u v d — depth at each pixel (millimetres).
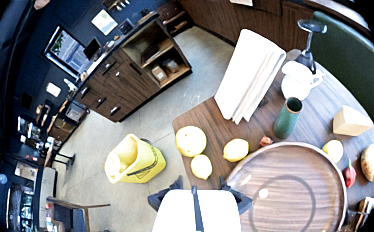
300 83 216
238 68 281
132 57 1326
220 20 1347
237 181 242
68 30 1839
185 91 1625
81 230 849
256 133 312
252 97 264
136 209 1187
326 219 98
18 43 1031
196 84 1585
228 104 331
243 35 237
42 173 2788
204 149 370
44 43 1707
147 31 1475
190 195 155
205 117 418
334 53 258
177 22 2586
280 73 339
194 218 106
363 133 118
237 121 343
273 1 460
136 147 1257
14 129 2784
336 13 153
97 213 1446
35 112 2920
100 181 1721
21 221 1154
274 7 493
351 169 110
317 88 249
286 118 204
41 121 3315
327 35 247
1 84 1142
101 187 1646
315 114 234
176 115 1515
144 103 1936
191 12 2064
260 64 212
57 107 3259
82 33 2069
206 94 1431
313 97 251
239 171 243
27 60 1683
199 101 1437
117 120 1947
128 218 1173
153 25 1430
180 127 451
